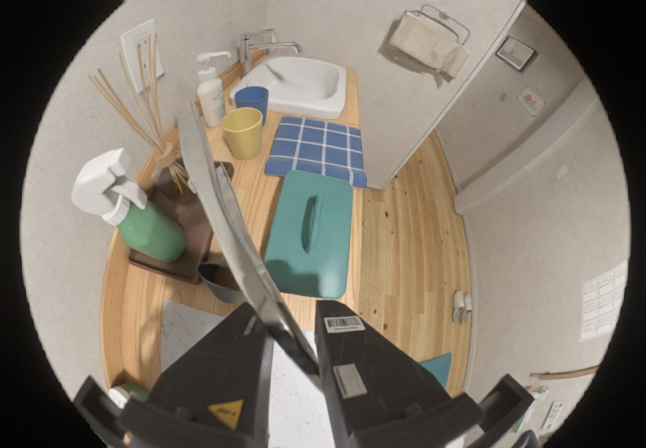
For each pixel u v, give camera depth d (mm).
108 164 61
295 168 296
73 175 60
